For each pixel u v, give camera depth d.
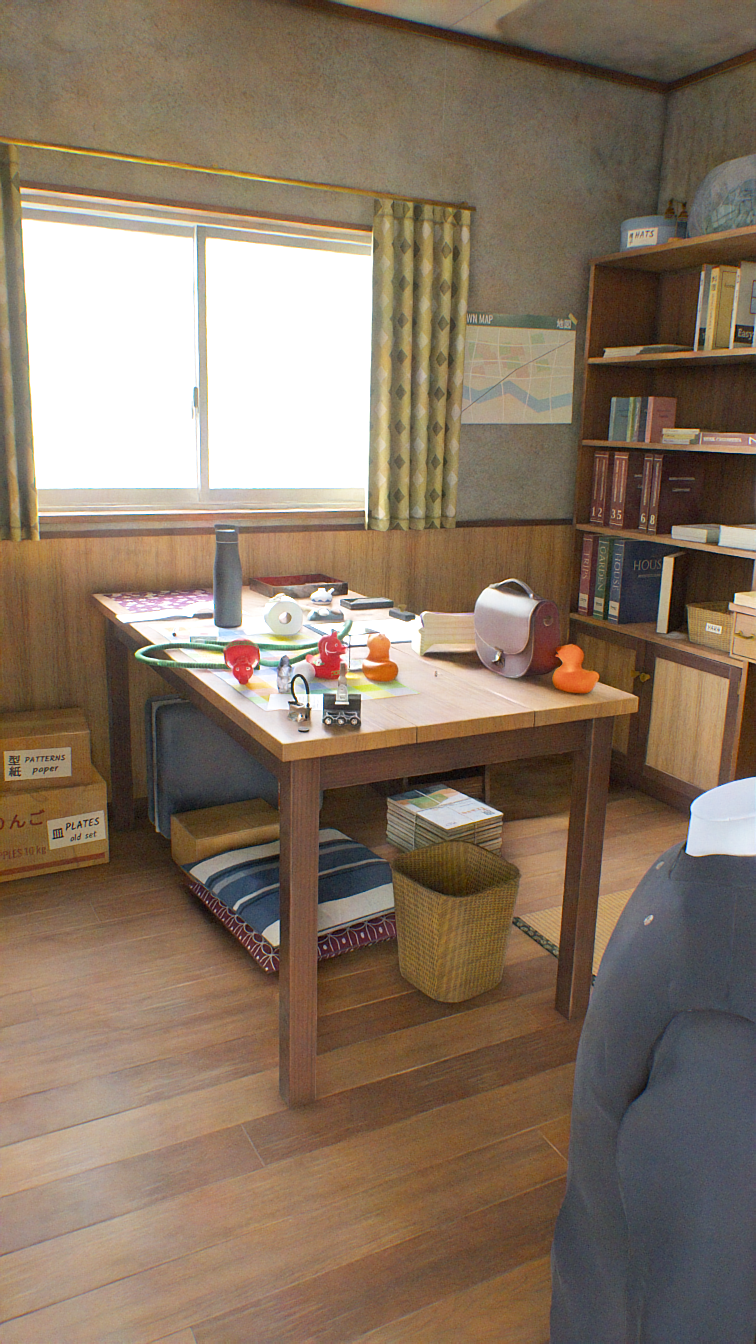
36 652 2.858
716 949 0.614
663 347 3.245
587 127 3.314
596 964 2.319
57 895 2.585
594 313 3.435
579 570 3.659
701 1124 0.551
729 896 0.643
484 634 2.102
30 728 2.694
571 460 3.592
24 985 2.174
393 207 3.005
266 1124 1.766
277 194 2.887
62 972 2.229
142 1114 1.783
